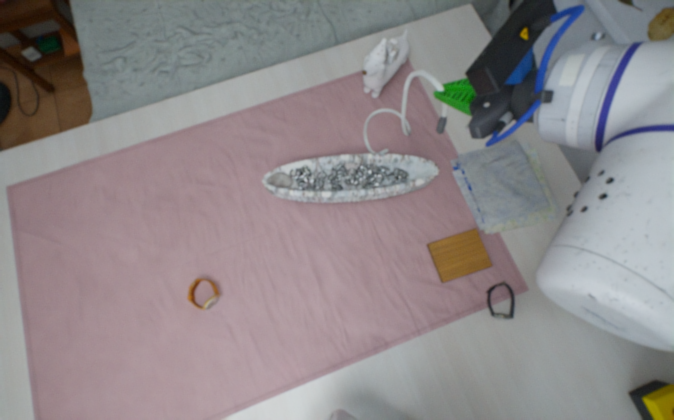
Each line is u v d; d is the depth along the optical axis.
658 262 0.201
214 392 0.637
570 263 0.230
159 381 0.641
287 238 0.718
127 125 0.791
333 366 0.650
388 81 0.825
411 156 0.703
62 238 0.716
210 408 0.629
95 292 0.686
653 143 0.232
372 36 0.862
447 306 0.681
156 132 0.786
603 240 0.221
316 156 0.770
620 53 0.278
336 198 0.689
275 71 0.833
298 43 1.336
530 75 0.343
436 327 0.670
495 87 0.309
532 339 0.665
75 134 0.784
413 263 0.704
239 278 0.694
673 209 0.208
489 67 0.300
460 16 0.881
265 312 0.676
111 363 0.650
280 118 0.796
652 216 0.211
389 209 0.736
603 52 0.288
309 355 0.655
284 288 0.689
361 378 0.645
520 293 0.688
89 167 0.760
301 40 1.340
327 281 0.693
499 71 0.307
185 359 0.652
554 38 0.281
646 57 0.262
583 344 0.663
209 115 0.799
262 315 0.675
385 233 0.721
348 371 0.648
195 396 0.635
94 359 0.652
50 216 0.729
